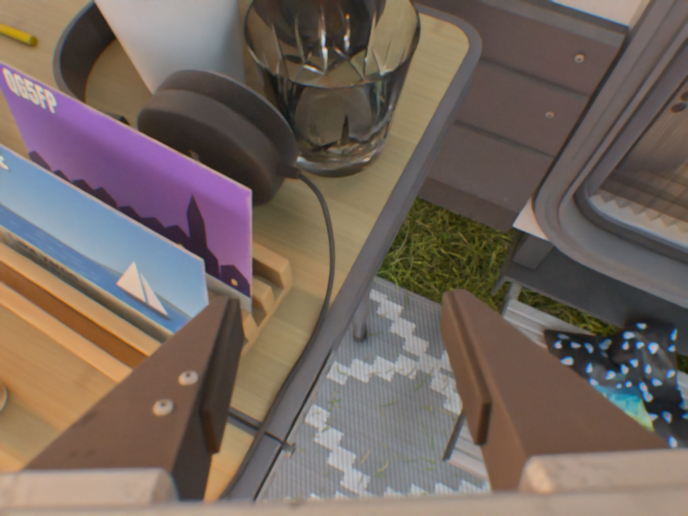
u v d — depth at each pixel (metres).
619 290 0.752
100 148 0.224
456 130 0.511
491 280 1.027
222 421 0.091
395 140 0.320
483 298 1.008
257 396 0.251
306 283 0.278
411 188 0.306
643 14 0.351
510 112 0.463
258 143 0.243
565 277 0.761
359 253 0.285
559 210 0.555
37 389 0.252
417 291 1.025
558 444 0.071
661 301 0.745
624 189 0.578
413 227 1.088
